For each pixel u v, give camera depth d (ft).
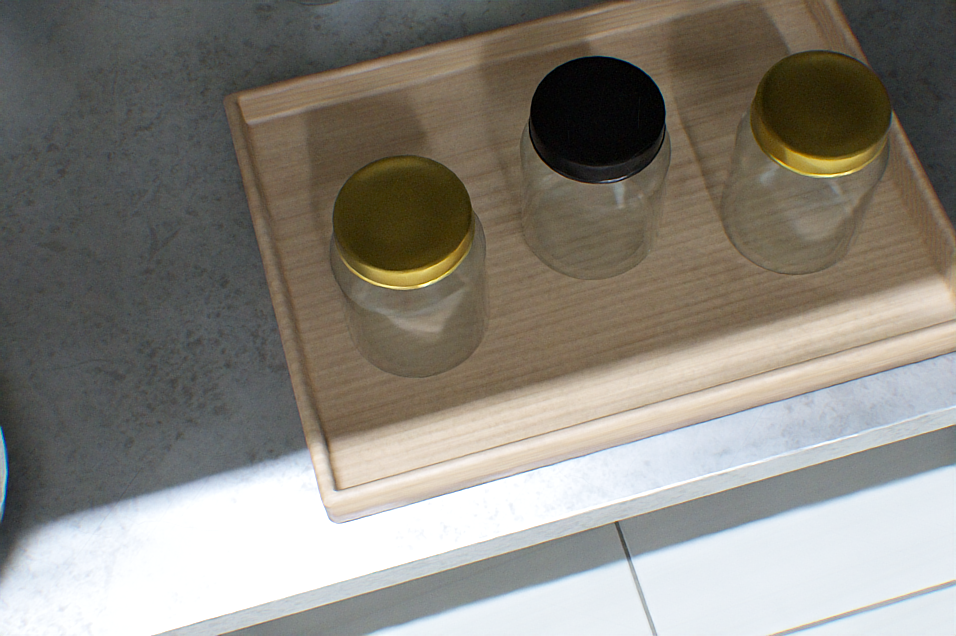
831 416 2.436
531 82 2.739
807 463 2.478
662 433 2.430
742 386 2.359
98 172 2.701
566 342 2.484
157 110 2.763
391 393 2.448
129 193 2.677
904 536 3.083
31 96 2.785
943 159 2.667
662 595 3.037
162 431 2.454
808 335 2.478
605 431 2.337
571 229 2.587
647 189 2.622
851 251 2.552
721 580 3.049
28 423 2.467
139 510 2.390
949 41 2.791
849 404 2.446
